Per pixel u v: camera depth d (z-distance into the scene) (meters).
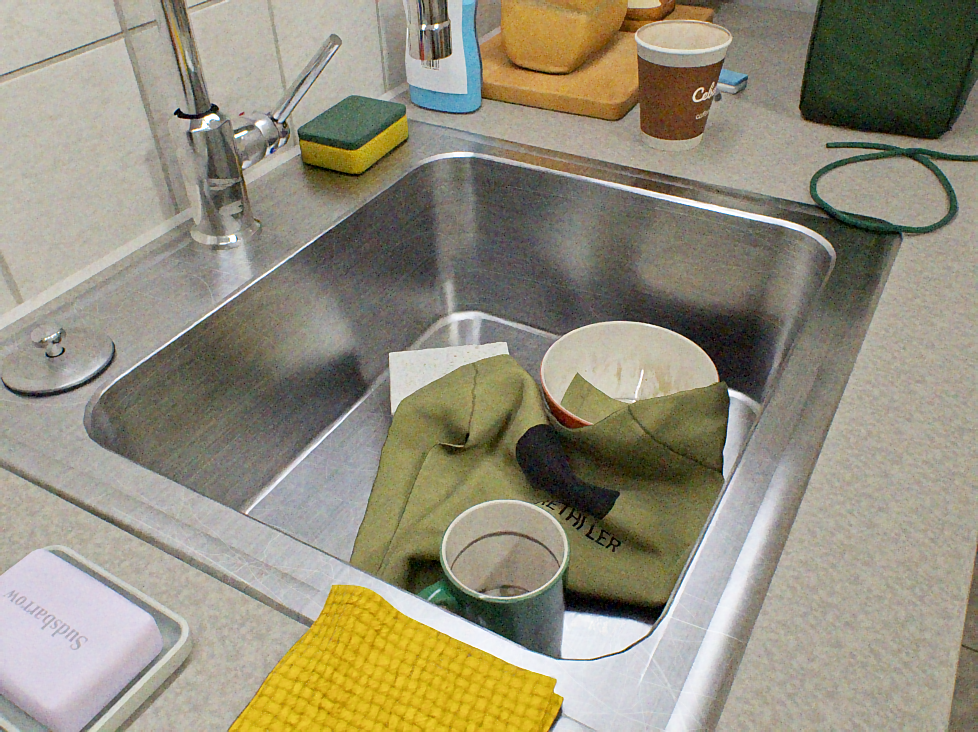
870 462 0.478
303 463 0.728
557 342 0.744
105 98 0.622
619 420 0.645
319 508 0.688
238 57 0.719
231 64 0.715
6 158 0.571
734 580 0.414
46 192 0.603
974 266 0.631
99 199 0.642
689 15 1.046
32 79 0.571
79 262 0.643
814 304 0.597
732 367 0.777
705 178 0.753
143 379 0.571
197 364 0.609
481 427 0.696
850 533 0.439
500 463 0.715
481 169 0.804
